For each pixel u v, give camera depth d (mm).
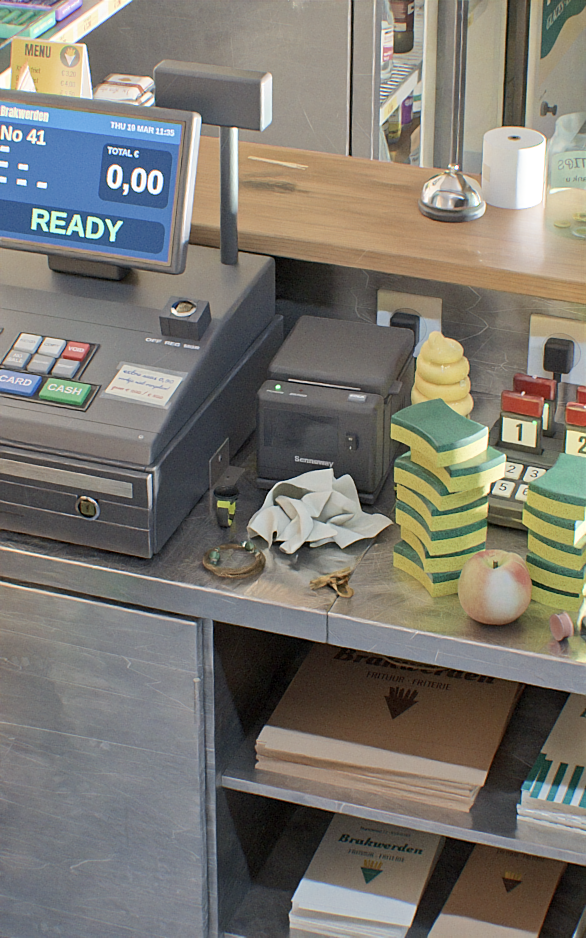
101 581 2615
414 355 2978
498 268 2806
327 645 2901
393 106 4750
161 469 2592
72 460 2593
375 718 2765
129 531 2600
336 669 2855
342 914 2814
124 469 2576
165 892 2798
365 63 4262
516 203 2960
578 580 2506
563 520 2488
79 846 2812
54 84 3090
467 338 2951
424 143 4935
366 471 2703
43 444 2618
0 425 2632
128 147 2735
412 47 4523
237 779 2731
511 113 5458
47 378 2674
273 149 3136
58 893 2862
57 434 2611
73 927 2880
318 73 4301
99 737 2721
